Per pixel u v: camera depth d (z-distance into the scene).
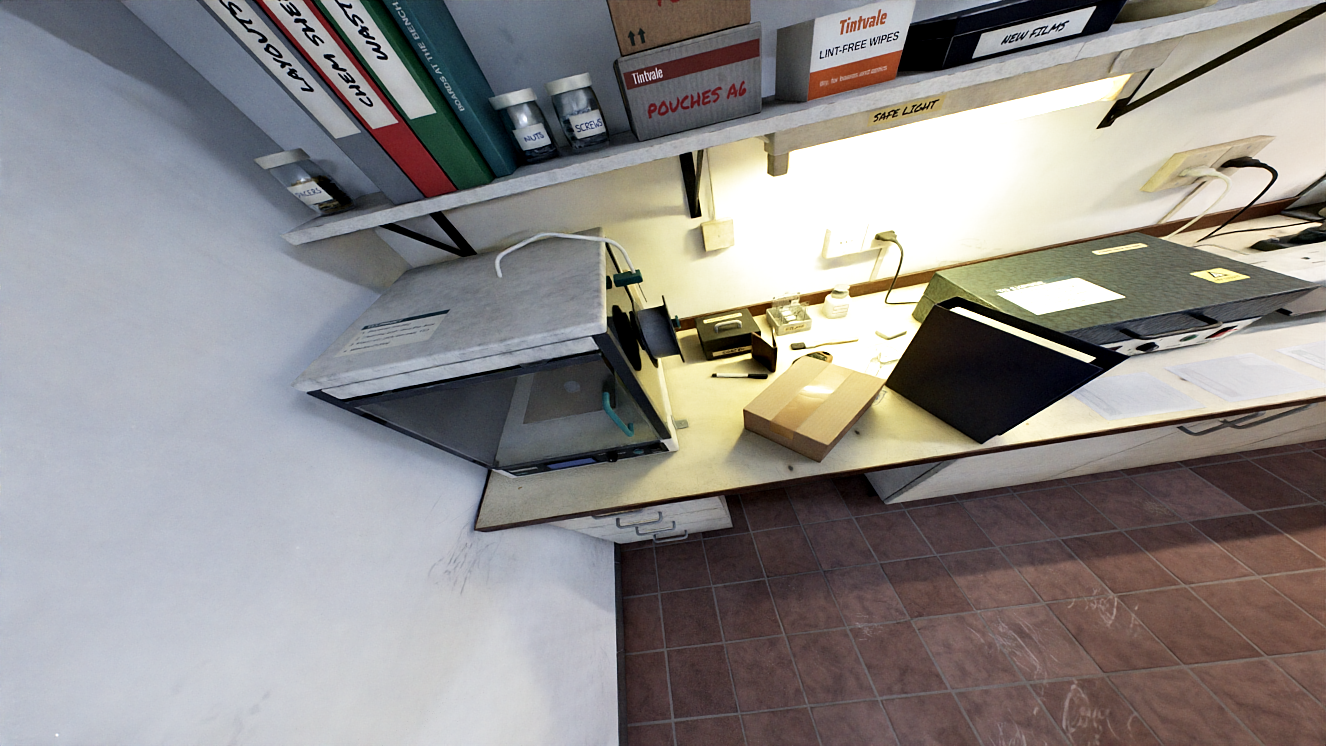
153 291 0.350
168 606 0.301
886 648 1.026
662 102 0.412
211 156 0.434
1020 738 0.860
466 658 0.569
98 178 0.337
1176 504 1.149
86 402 0.292
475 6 0.429
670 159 0.606
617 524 0.879
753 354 0.834
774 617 1.131
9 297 0.273
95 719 0.255
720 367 0.847
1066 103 0.467
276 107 0.488
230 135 0.462
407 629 0.491
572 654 0.859
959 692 0.935
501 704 0.608
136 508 0.300
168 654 0.294
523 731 0.637
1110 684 0.896
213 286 0.397
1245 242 0.820
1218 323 0.530
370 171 0.407
